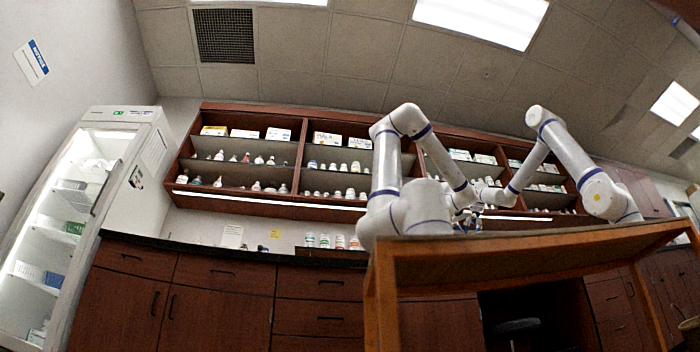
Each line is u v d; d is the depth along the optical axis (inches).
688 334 26.96
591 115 108.48
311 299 41.80
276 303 40.34
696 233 26.22
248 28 84.32
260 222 75.00
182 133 89.56
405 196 36.98
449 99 106.33
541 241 25.81
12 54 30.52
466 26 81.19
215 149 80.31
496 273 35.98
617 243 31.88
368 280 31.90
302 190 81.91
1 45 27.46
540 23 76.82
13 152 35.27
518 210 80.74
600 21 71.79
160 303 35.96
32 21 33.02
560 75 93.16
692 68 76.43
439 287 37.41
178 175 70.41
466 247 25.31
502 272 35.88
